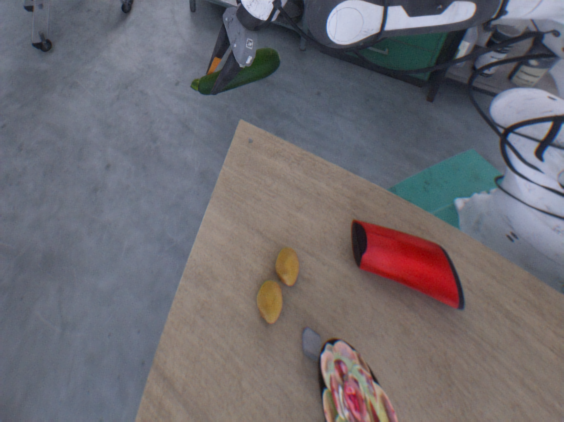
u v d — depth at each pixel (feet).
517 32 5.644
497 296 2.692
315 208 2.987
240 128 3.515
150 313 4.739
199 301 2.633
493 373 2.498
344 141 6.088
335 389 2.117
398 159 5.845
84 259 5.201
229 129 6.372
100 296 4.906
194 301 2.635
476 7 1.731
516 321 2.640
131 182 5.871
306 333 2.440
